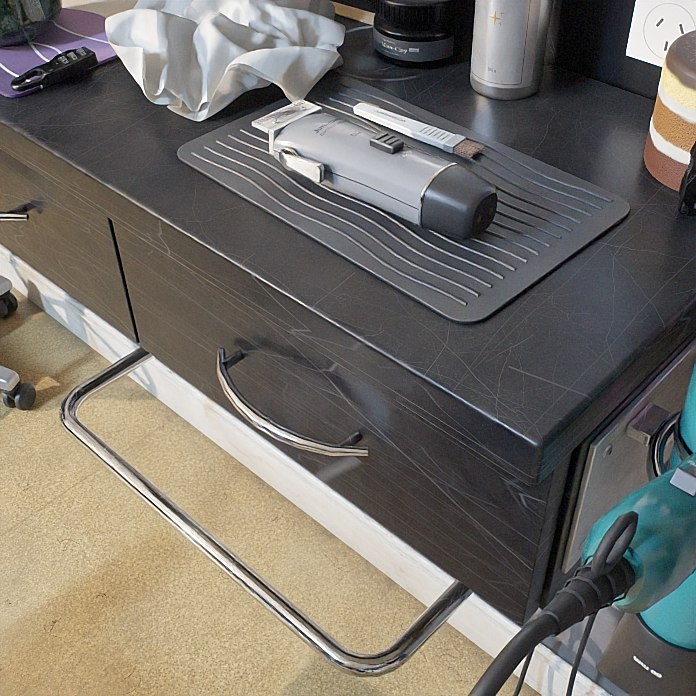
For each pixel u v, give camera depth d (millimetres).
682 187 543
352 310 492
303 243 538
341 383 555
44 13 722
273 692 1232
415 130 616
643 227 544
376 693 1228
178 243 562
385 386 482
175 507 1148
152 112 659
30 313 1829
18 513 1461
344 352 493
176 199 574
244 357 627
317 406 590
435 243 531
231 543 1411
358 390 545
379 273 511
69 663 1268
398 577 1340
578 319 483
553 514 491
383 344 471
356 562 1382
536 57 647
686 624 492
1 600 1344
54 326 1798
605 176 586
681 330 500
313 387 581
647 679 531
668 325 481
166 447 1559
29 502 1477
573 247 526
